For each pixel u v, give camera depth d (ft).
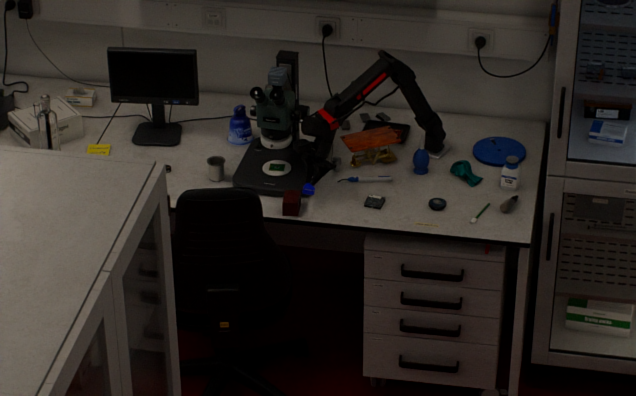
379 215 16.690
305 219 16.639
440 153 17.648
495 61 17.987
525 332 18.989
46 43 18.980
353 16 17.745
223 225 15.776
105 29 18.721
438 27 17.614
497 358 17.439
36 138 17.680
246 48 18.503
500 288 16.836
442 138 17.629
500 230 16.442
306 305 19.464
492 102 18.279
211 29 18.168
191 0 18.021
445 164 17.514
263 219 15.900
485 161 17.485
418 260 16.820
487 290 16.880
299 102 18.673
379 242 16.852
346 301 19.525
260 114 16.753
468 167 17.264
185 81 17.585
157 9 18.159
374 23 17.736
